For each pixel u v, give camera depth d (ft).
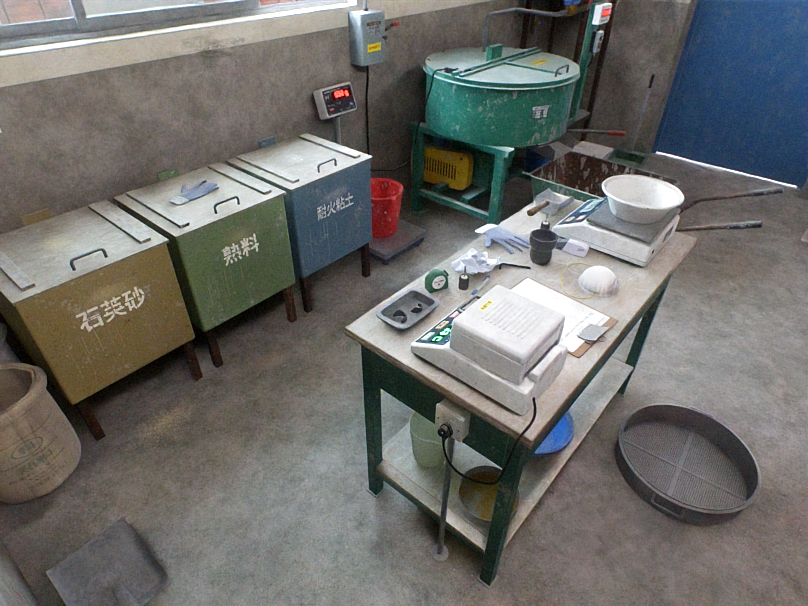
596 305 5.103
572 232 5.947
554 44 15.367
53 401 6.086
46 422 5.899
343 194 8.534
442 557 5.714
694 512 5.965
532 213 6.272
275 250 7.887
